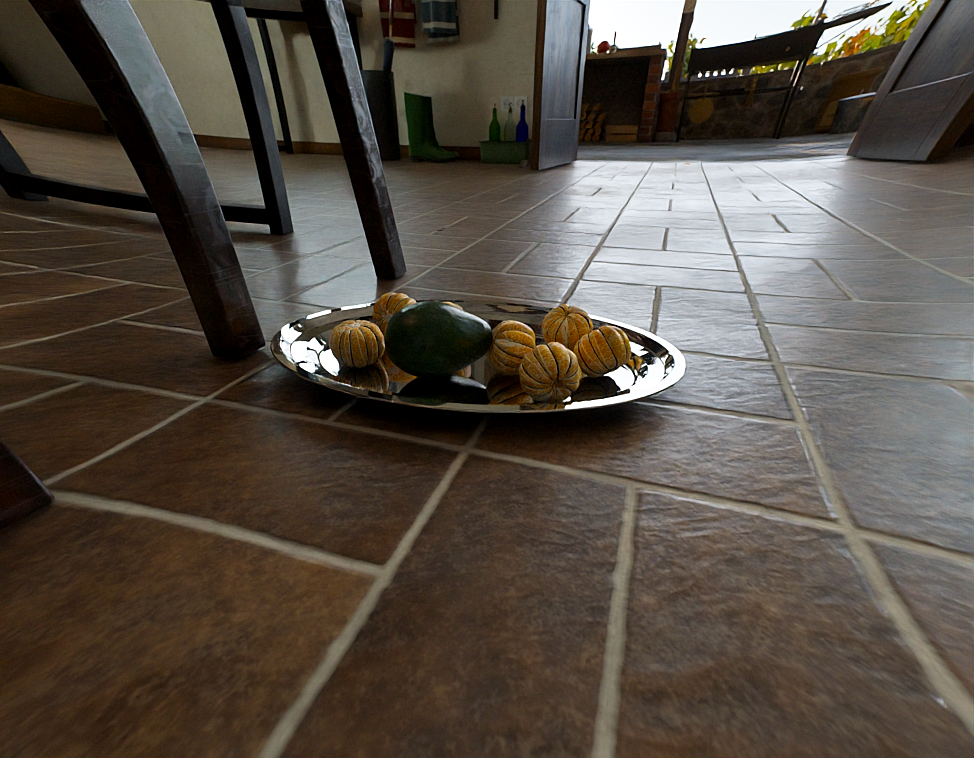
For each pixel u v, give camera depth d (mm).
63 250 982
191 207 511
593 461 403
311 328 615
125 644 272
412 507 355
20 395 500
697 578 302
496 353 509
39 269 865
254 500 362
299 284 833
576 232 1230
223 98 3789
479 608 282
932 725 250
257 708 240
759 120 5850
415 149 3161
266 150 1102
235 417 462
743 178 2263
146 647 269
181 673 256
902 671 266
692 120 5451
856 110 5063
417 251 1050
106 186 1753
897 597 300
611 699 240
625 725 231
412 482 379
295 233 1200
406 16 3072
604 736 228
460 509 353
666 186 2048
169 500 364
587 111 6015
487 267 939
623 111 6149
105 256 964
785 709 243
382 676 249
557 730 229
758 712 240
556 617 278
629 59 5563
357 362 536
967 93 2093
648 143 5475
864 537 336
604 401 438
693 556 317
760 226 1278
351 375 537
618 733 229
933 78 2344
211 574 305
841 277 864
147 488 376
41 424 456
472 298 775
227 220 1213
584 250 1061
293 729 232
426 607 283
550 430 443
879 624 284
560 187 2040
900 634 281
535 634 269
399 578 301
